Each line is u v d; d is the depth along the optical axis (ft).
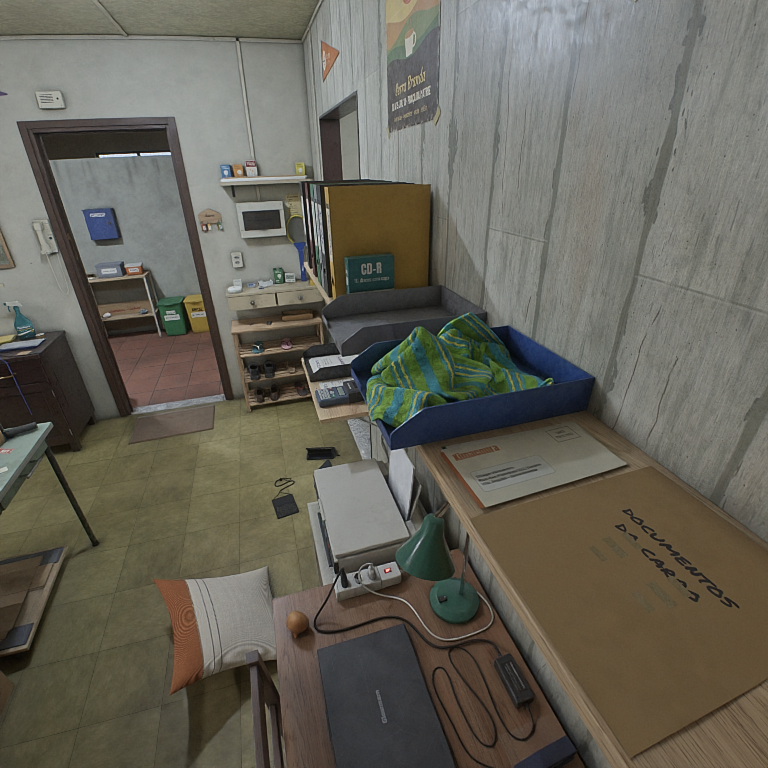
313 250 4.852
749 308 1.371
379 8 4.160
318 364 6.193
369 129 5.137
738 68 1.269
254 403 11.220
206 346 15.469
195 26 7.500
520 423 2.116
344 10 5.358
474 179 2.957
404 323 2.921
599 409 2.136
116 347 15.577
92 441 10.135
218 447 9.857
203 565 6.904
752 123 1.264
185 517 7.875
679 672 1.051
